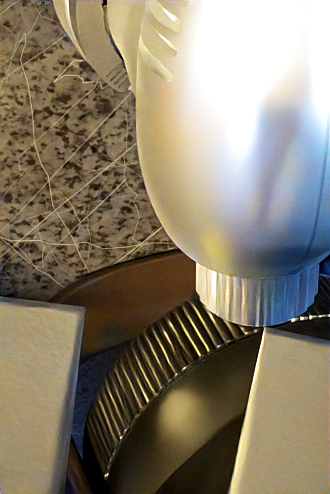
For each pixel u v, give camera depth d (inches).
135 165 14.26
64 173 14.02
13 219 14.11
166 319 12.65
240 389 11.69
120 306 14.87
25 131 13.59
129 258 14.90
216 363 11.99
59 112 13.60
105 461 12.55
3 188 13.87
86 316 14.67
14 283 14.56
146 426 12.08
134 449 12.12
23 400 3.75
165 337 12.50
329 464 3.68
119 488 12.23
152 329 12.65
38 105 13.48
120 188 14.35
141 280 14.84
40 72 13.28
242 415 11.49
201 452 11.09
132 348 12.69
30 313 4.16
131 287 14.82
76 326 4.13
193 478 10.76
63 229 14.39
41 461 3.52
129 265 14.75
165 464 11.71
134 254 14.89
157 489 11.69
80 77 13.47
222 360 11.99
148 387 12.28
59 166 13.95
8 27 12.90
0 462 3.50
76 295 14.48
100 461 12.67
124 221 14.60
